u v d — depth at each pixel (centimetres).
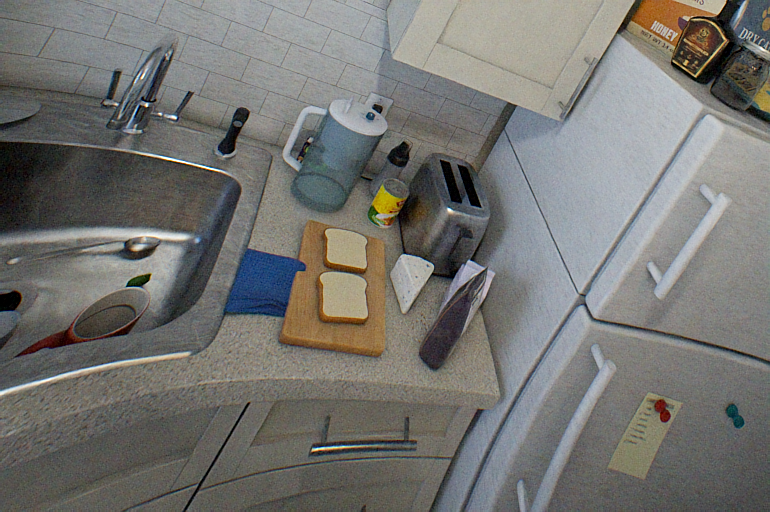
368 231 130.5
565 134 128.3
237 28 130.0
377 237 130.2
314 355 95.2
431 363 103.7
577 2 118.9
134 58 125.8
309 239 115.6
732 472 120.0
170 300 112.2
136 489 92.1
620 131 111.1
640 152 103.4
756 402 117.0
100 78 125.4
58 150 112.7
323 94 141.6
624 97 114.5
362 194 142.5
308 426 100.4
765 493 123.7
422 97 149.9
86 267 113.6
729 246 99.8
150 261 117.7
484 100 155.8
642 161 101.9
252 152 134.8
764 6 143.1
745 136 91.7
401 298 114.0
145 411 84.4
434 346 103.5
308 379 91.8
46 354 84.6
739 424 113.7
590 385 101.8
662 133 100.3
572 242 109.9
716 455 117.7
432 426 110.0
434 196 127.7
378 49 141.7
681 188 91.5
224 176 123.7
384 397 98.1
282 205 123.7
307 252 112.0
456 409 110.7
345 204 135.3
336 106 126.8
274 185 128.4
